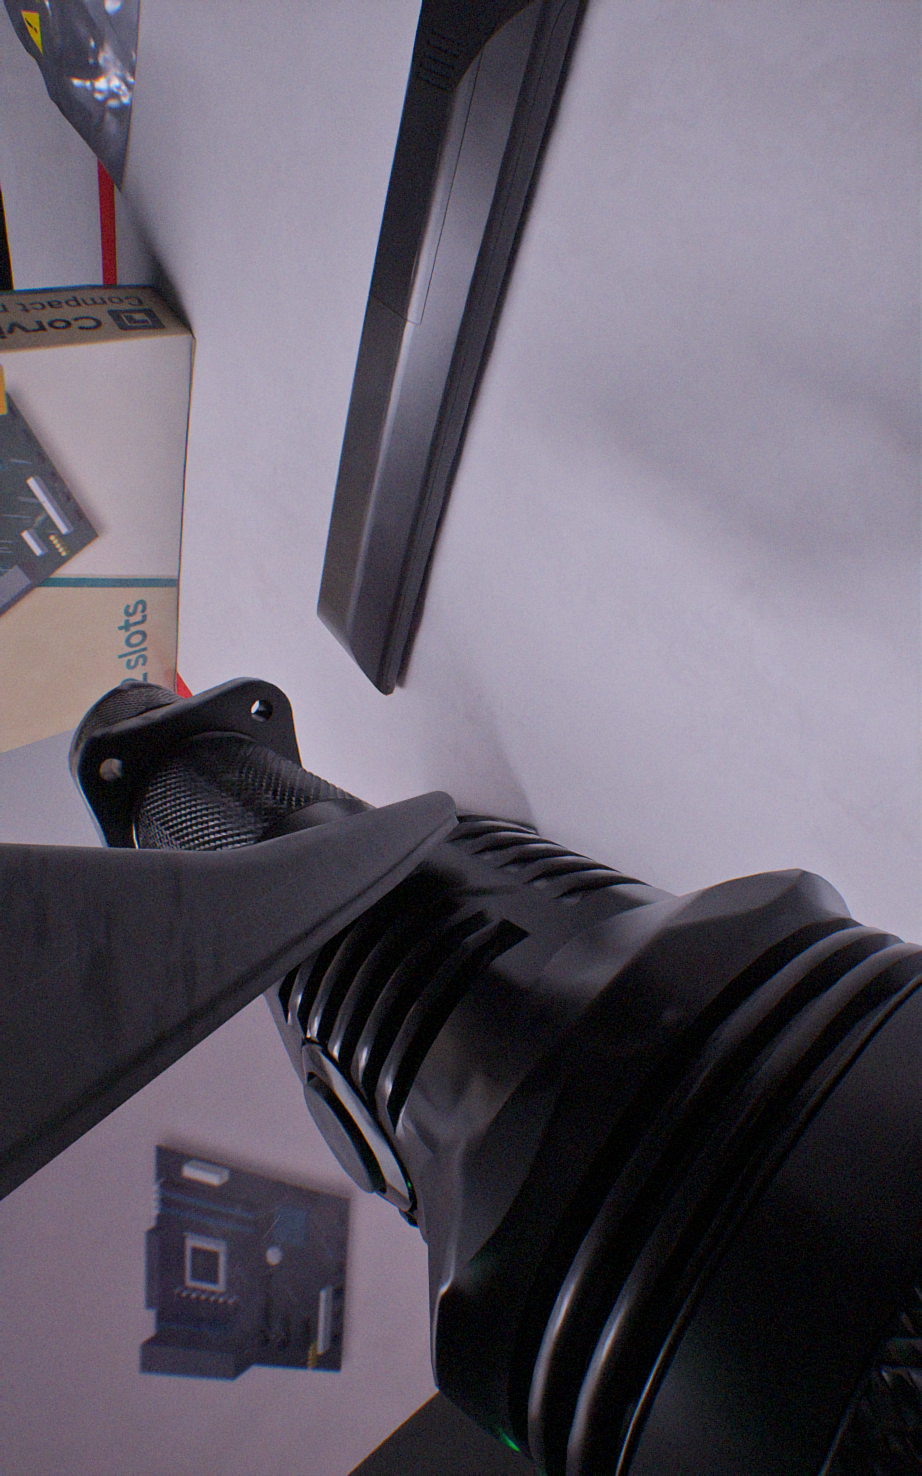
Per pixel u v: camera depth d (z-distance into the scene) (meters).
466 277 0.194
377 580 0.268
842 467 0.154
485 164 0.174
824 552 0.163
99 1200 0.189
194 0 0.267
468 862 0.067
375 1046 0.057
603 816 0.247
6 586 0.393
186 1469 0.208
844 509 0.157
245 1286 0.216
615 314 0.182
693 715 0.207
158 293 0.371
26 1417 0.180
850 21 0.122
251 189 0.280
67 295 0.344
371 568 0.265
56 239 0.469
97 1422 0.191
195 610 0.468
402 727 0.323
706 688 0.200
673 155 0.155
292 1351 0.227
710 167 0.151
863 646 0.164
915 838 0.168
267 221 0.279
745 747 0.197
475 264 0.191
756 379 0.161
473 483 0.242
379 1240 0.245
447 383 0.215
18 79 0.435
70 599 0.428
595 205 0.174
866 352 0.142
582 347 0.193
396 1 0.196
